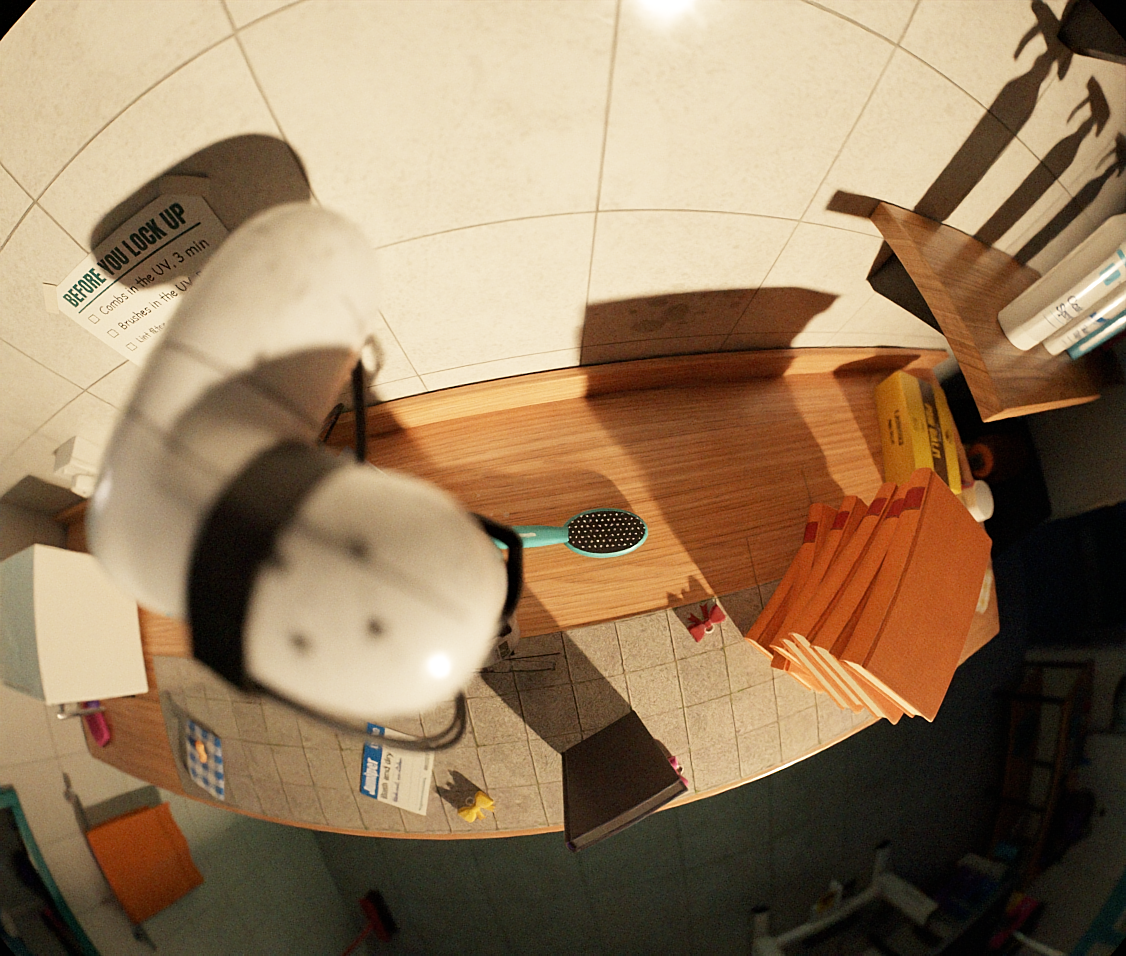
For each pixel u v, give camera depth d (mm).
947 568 271
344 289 116
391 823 393
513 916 994
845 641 287
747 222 280
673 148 206
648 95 163
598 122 183
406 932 929
